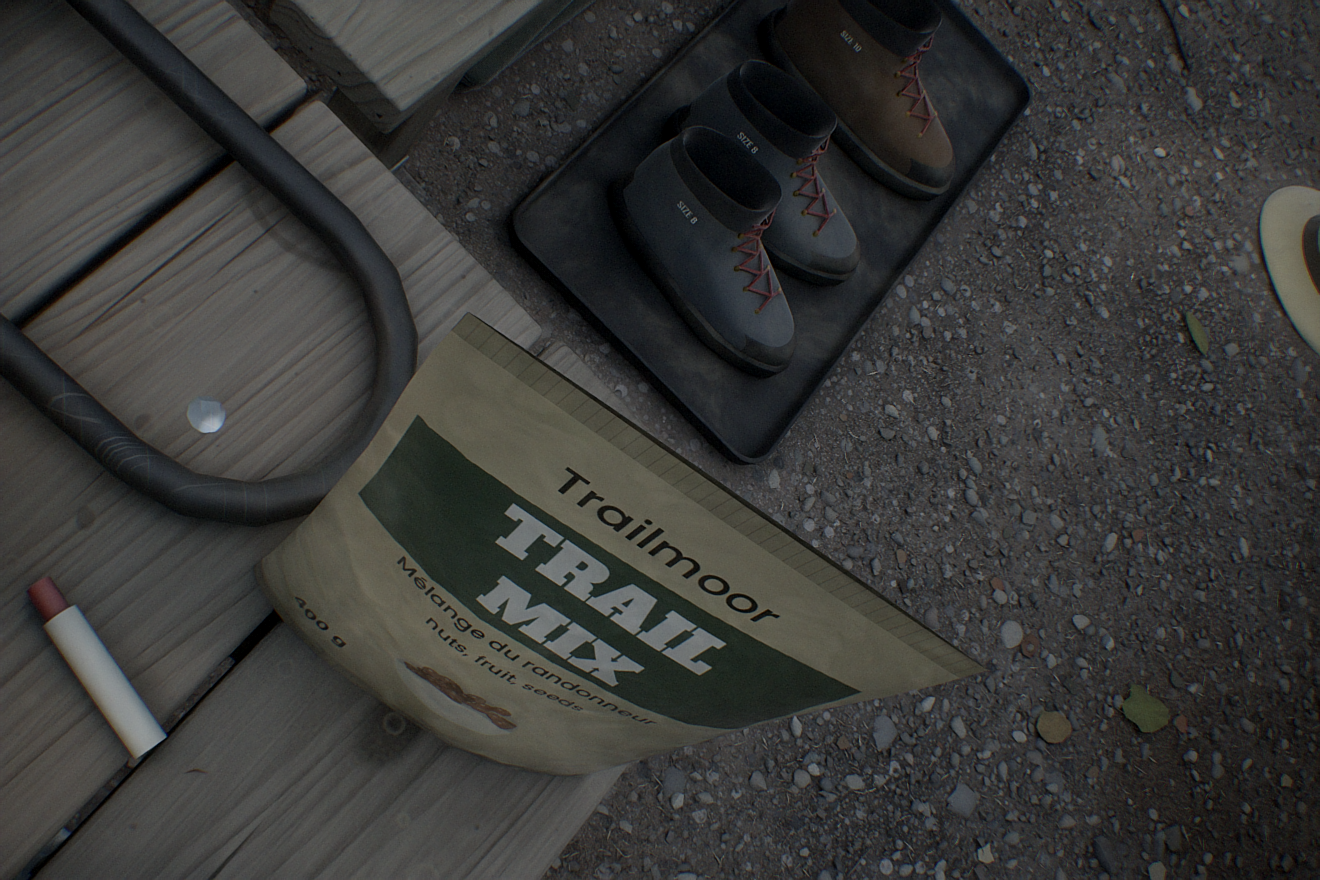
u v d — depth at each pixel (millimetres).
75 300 498
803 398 1616
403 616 431
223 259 528
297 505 500
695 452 1555
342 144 565
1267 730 1834
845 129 1752
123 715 453
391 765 500
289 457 518
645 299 1576
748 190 1522
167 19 547
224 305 523
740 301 1542
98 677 453
